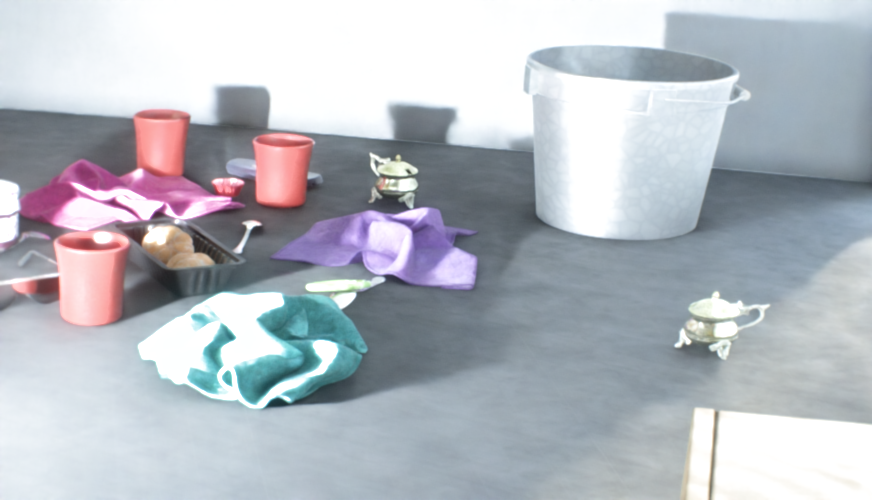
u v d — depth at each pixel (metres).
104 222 2.449
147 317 2.094
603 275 2.351
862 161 2.914
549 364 2.020
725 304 2.068
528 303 2.223
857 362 2.078
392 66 2.973
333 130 3.025
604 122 2.445
